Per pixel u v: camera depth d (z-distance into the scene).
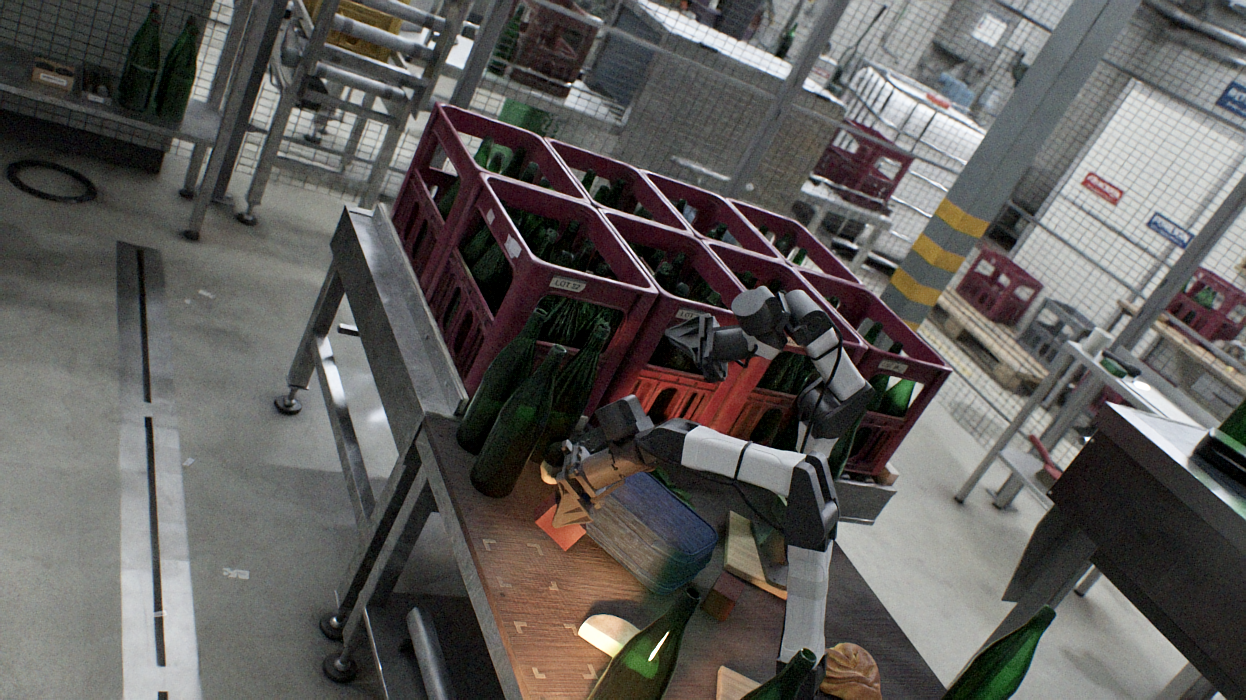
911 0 9.015
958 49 9.127
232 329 3.172
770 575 2.057
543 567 1.797
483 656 2.178
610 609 1.783
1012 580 2.743
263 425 2.850
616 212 2.442
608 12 7.636
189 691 2.048
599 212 2.393
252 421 2.843
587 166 2.800
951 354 6.557
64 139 3.613
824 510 1.553
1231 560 2.163
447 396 2.123
